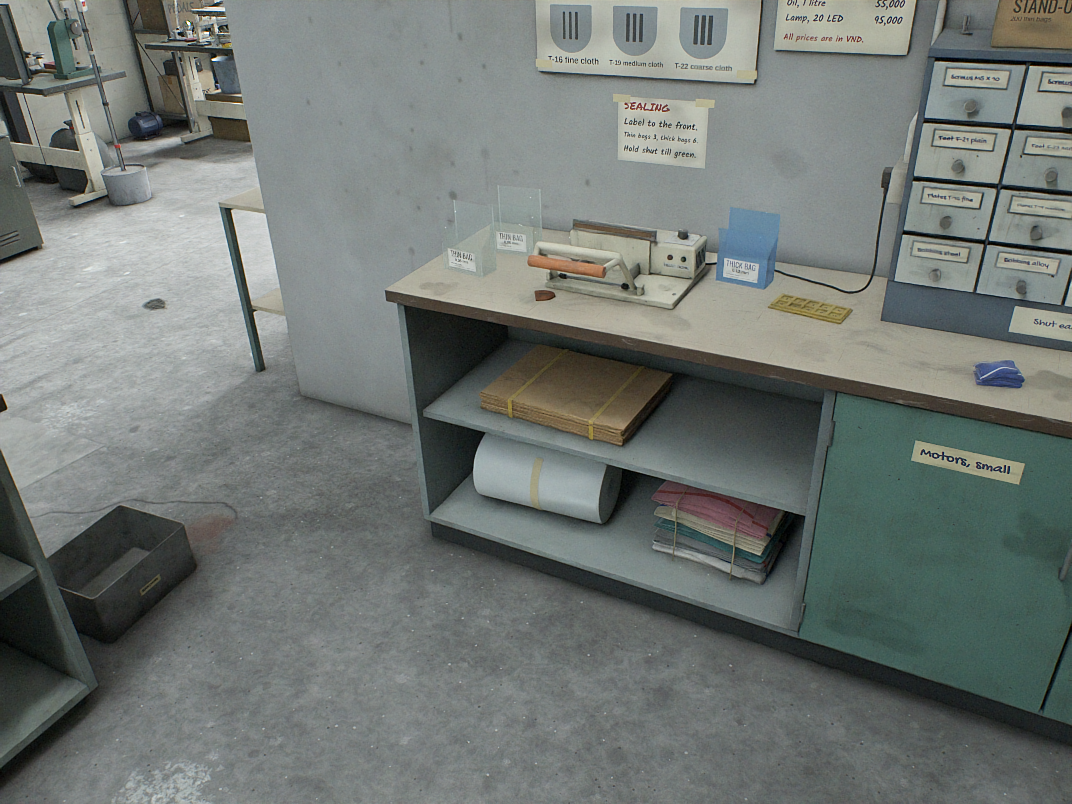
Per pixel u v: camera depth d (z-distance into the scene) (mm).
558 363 2593
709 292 2183
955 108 1732
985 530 1813
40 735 2122
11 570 1978
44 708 2110
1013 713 2050
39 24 6665
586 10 2265
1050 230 1754
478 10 2419
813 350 1899
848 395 1815
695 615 2381
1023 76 1656
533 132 2514
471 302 2182
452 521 2635
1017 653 1912
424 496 2632
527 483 2557
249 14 2789
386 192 2865
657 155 2370
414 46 2565
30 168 6351
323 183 2974
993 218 1801
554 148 2507
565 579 2557
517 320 2116
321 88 2793
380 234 2961
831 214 2229
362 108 2754
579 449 2299
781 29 2069
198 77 7556
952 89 1720
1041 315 1843
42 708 2110
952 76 1708
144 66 7532
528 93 2465
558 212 2599
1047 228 1755
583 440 2336
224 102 7062
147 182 5913
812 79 2101
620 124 2378
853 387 1791
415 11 2511
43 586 2010
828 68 2074
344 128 2824
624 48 2265
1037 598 1829
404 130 2719
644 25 2214
